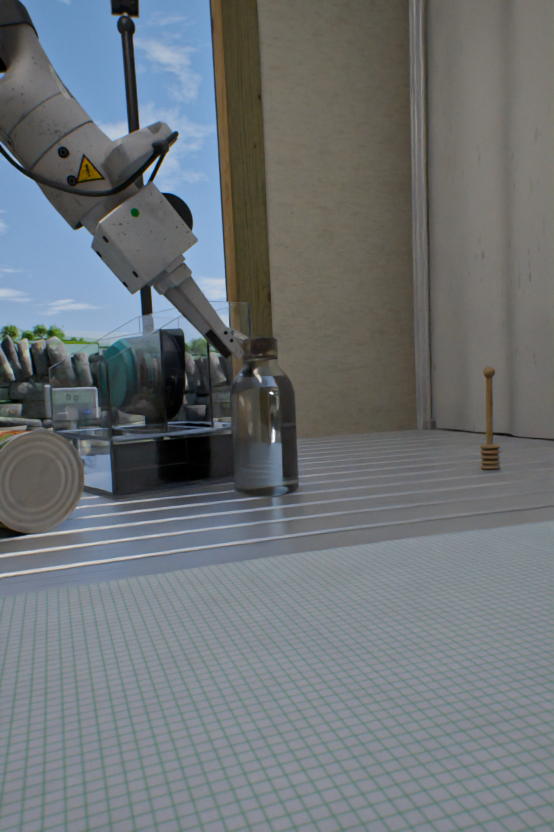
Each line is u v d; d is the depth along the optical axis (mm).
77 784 183
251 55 1249
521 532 436
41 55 541
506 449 899
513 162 1052
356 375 1355
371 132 1343
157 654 264
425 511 513
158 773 185
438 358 1290
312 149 1302
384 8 1341
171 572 376
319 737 199
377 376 1371
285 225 1290
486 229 1142
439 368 1289
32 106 532
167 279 574
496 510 511
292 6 1278
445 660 247
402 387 1392
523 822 161
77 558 420
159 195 544
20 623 309
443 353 1277
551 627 276
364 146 1339
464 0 1161
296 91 1287
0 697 236
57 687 241
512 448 908
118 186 544
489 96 1123
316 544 424
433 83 1262
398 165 1366
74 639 285
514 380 1072
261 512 535
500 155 1109
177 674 245
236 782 179
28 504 500
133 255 541
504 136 1093
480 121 1140
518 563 367
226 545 439
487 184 1136
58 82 549
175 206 578
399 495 586
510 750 189
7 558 431
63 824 168
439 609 300
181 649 268
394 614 295
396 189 1367
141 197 539
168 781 181
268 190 1276
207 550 422
